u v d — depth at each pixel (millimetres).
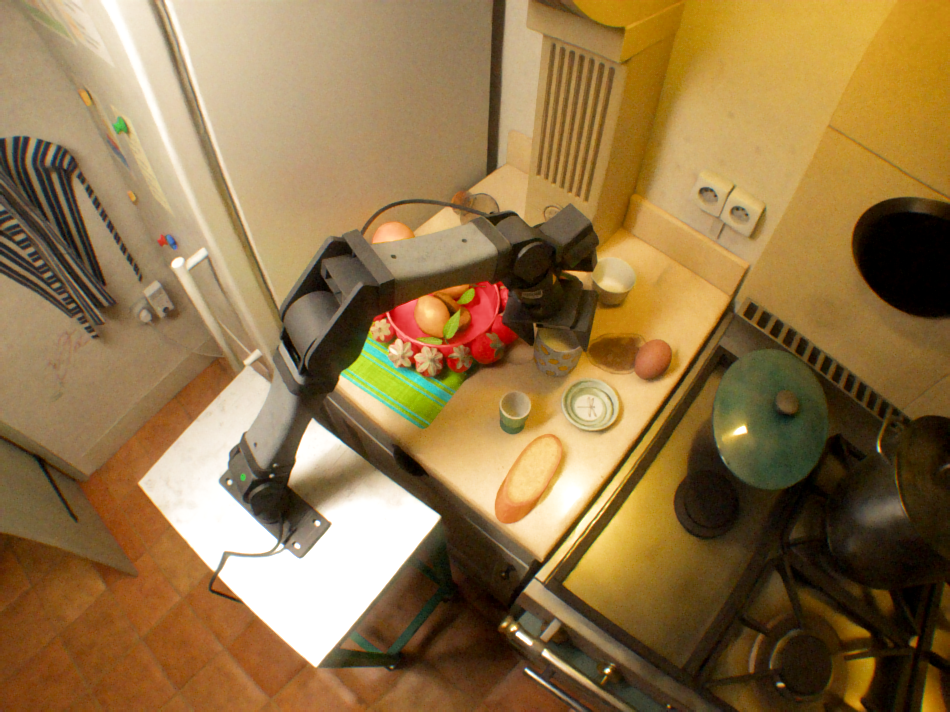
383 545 756
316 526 757
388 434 883
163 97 534
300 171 804
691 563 795
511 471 817
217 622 1442
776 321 979
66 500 1392
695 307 1021
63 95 977
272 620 683
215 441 832
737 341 1022
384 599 1531
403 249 566
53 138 1011
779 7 609
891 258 684
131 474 1691
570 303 785
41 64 913
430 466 843
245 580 712
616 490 858
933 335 728
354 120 828
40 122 969
